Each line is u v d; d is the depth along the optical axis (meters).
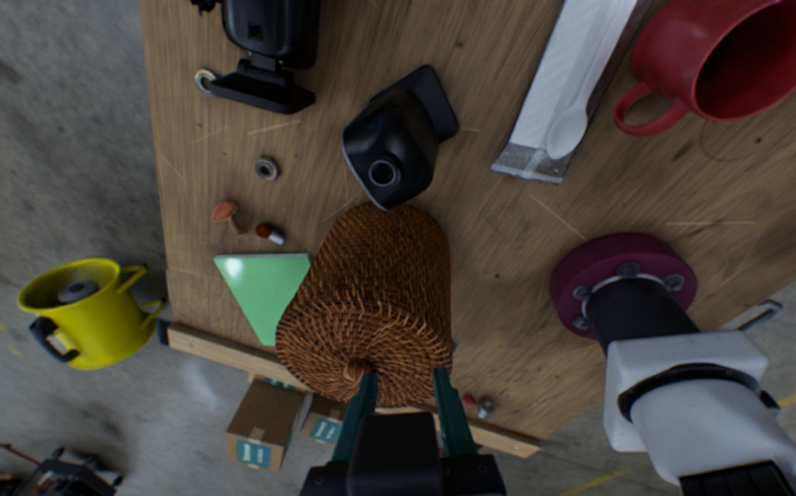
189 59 0.363
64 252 1.681
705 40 0.227
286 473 3.267
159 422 2.876
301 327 0.307
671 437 0.283
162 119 0.408
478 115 0.361
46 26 1.042
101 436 3.272
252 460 1.467
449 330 0.329
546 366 0.609
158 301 1.790
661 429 0.289
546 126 0.354
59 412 3.020
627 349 0.321
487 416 0.686
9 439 3.699
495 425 0.761
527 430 0.757
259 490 3.713
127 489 4.398
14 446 3.838
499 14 0.306
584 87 0.323
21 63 1.123
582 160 0.377
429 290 0.327
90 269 1.584
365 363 0.315
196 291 0.601
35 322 1.325
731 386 0.279
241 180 0.448
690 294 0.413
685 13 0.254
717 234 0.411
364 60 0.342
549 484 2.667
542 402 0.681
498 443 0.774
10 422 3.350
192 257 0.549
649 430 0.298
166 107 0.399
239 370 2.177
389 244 0.349
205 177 0.452
